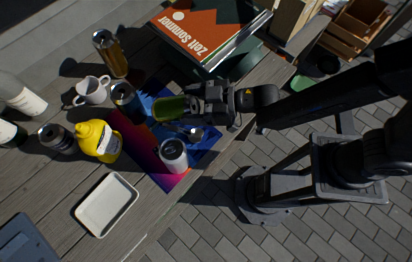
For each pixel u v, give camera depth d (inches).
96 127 21.10
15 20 22.73
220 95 18.23
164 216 51.84
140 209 24.22
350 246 53.40
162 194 24.81
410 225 55.22
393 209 56.54
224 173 59.70
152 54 31.85
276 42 51.80
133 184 25.20
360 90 11.11
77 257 22.51
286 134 63.82
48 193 24.76
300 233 54.32
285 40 49.87
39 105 25.44
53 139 22.47
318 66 70.54
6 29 22.66
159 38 32.94
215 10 25.89
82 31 28.87
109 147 23.77
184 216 55.55
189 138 26.66
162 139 27.09
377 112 66.53
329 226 54.95
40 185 25.08
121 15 31.76
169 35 24.45
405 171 17.42
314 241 53.70
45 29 25.36
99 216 23.82
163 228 50.90
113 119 28.01
